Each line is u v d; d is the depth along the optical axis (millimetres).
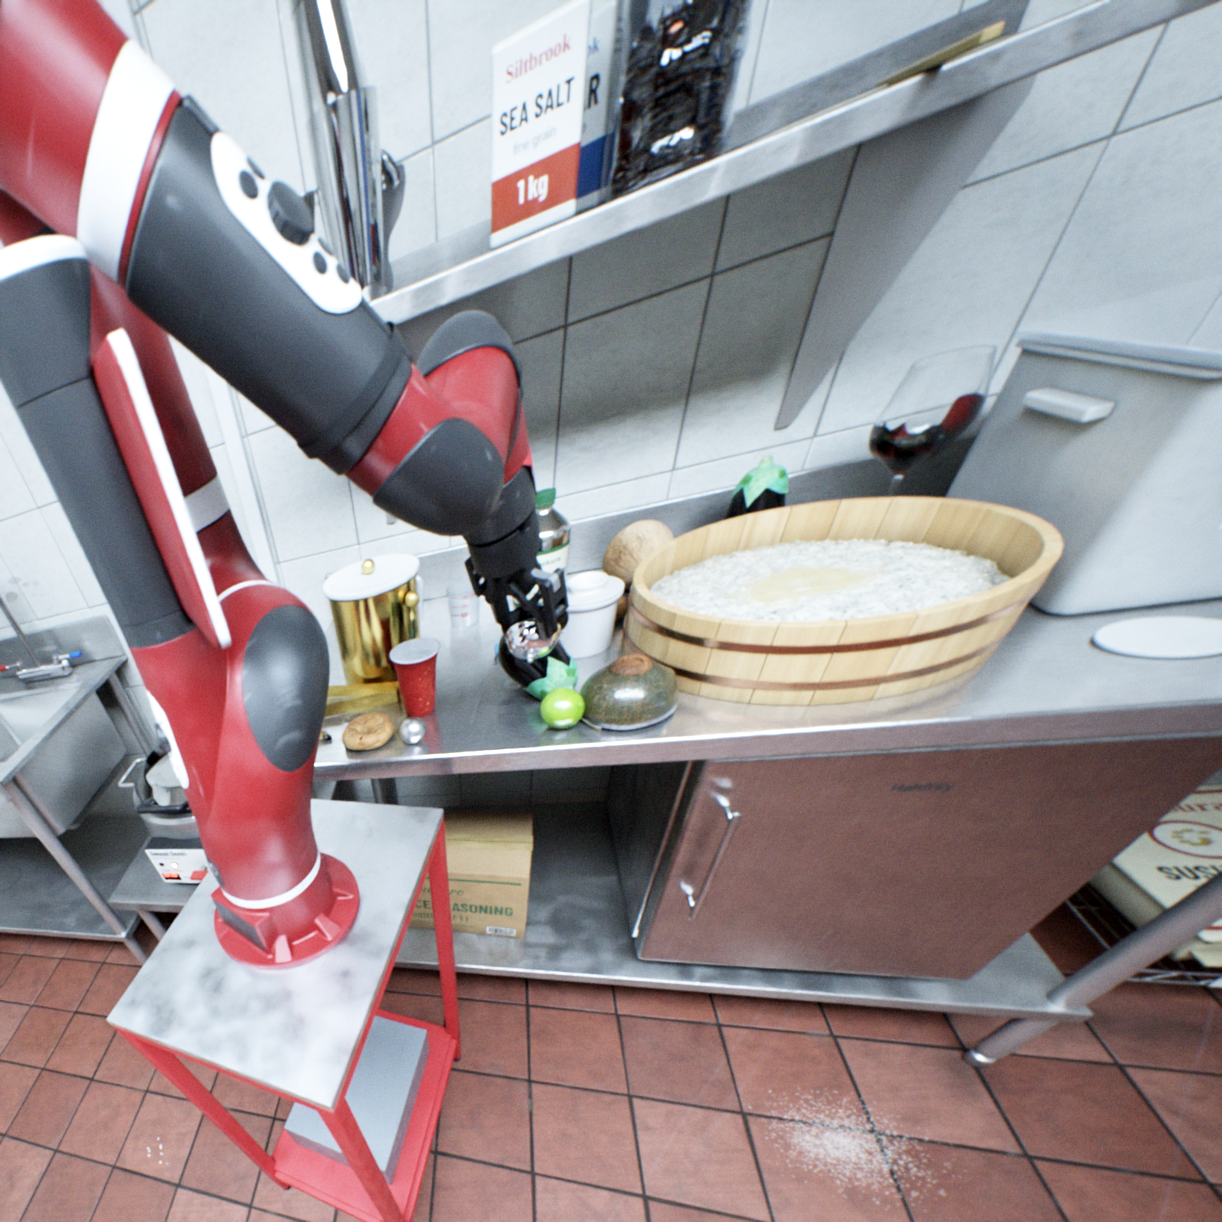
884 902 840
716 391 893
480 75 737
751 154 544
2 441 1256
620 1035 1274
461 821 1270
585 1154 1128
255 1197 1250
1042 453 668
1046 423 663
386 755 850
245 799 512
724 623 666
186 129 281
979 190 700
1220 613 592
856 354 826
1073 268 723
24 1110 1594
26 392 324
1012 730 586
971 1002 926
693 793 801
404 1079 1096
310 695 471
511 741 786
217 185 293
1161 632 589
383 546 1202
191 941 731
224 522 554
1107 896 1028
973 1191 933
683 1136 1102
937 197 709
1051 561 574
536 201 626
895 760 682
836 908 873
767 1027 1198
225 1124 933
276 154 835
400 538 1181
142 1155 1397
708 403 906
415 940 1339
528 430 993
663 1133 1115
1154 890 961
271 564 1276
